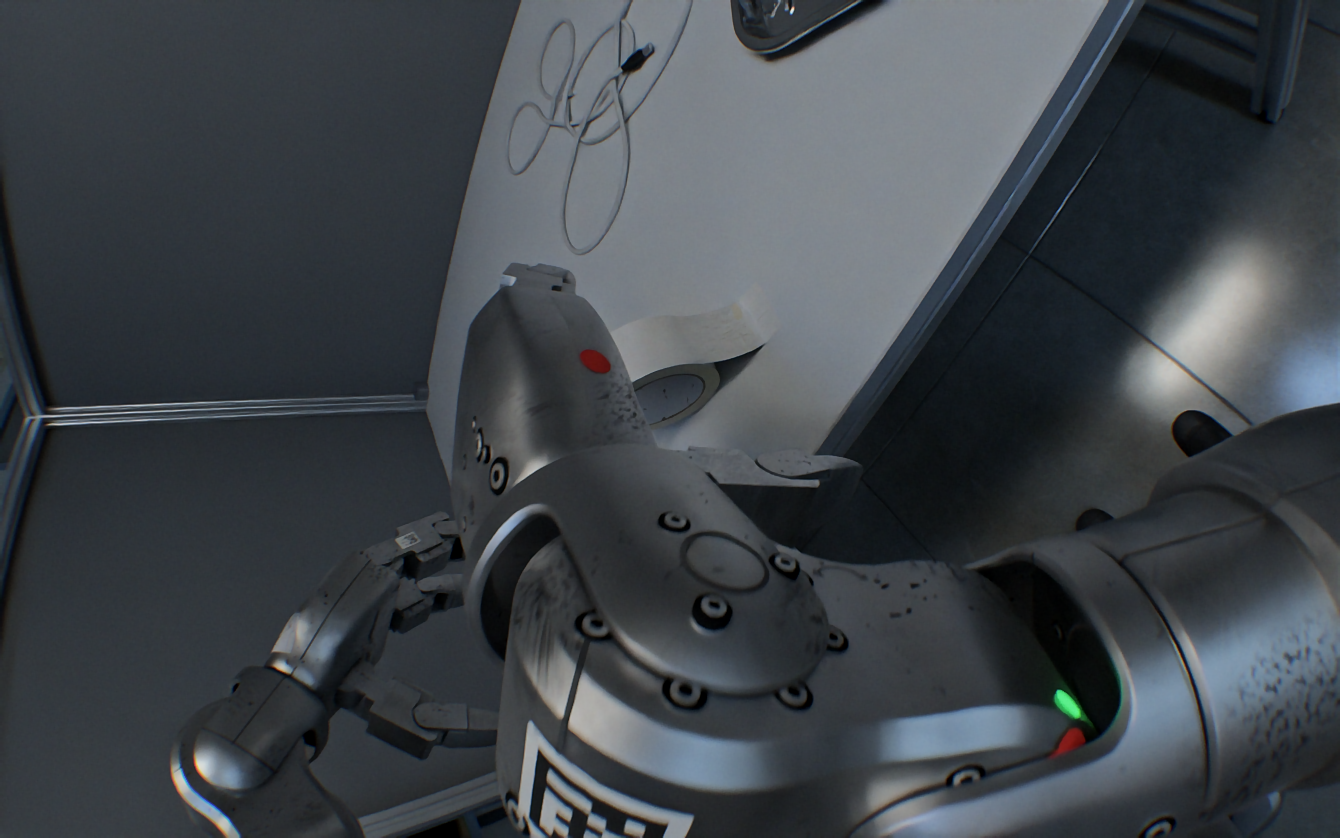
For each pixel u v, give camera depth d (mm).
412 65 662
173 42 465
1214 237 662
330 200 726
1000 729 61
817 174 320
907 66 266
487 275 761
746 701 61
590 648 63
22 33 342
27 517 513
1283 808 548
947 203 259
